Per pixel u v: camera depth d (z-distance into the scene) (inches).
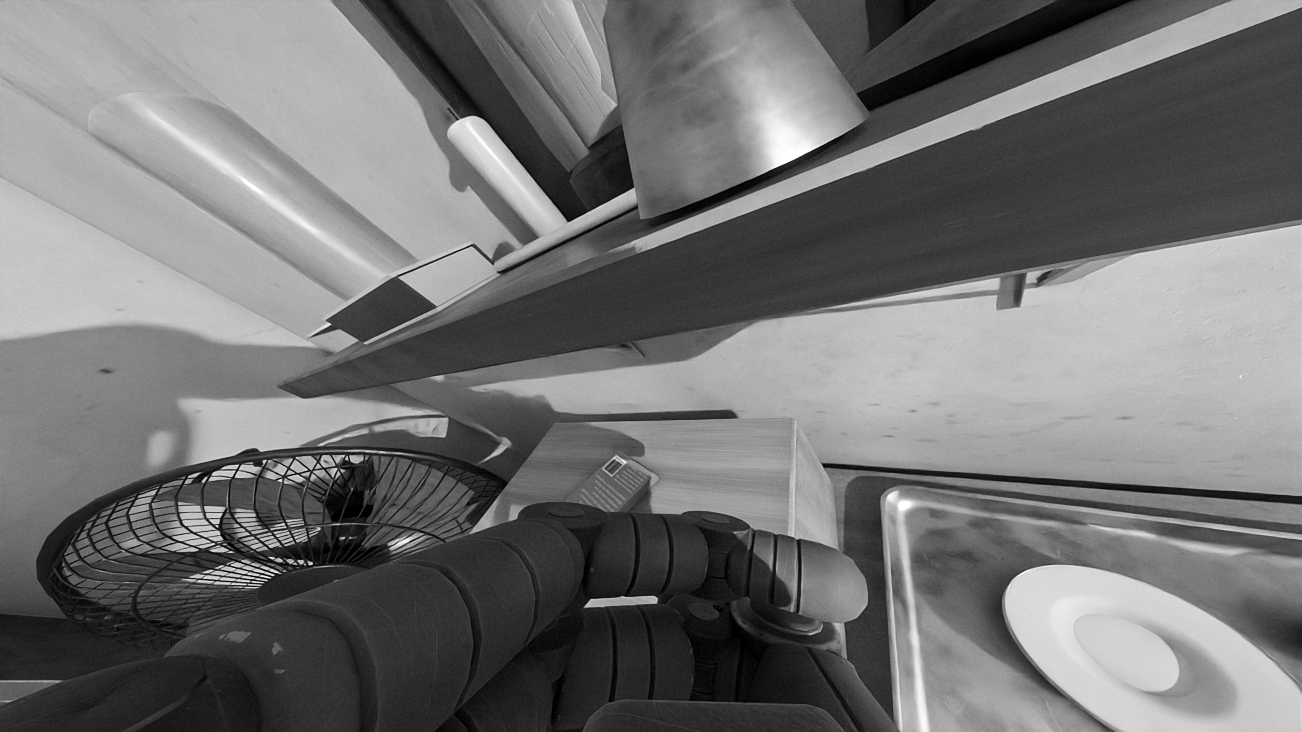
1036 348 8.32
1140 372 8.05
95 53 9.13
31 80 10.72
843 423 13.64
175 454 20.16
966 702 8.92
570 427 17.10
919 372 10.11
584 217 3.73
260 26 7.28
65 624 16.00
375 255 6.60
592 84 4.03
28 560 16.34
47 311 17.75
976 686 9.06
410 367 3.70
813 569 3.73
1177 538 9.58
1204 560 9.16
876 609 11.21
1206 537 9.27
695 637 3.80
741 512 9.27
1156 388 8.28
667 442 12.97
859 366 10.64
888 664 10.08
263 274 17.90
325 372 5.08
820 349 10.52
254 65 8.08
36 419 17.05
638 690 3.34
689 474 11.18
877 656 10.32
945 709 8.97
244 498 13.66
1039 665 8.22
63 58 9.60
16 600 15.97
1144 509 10.46
